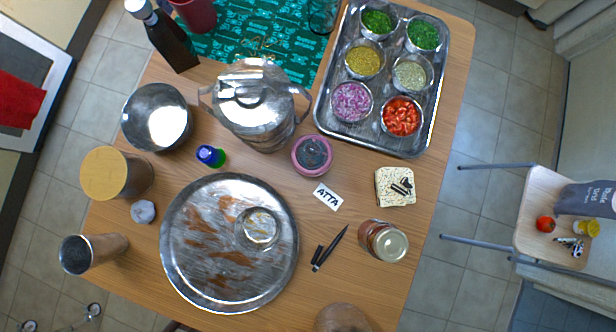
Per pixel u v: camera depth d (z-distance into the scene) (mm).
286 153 520
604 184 662
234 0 556
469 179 1272
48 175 1255
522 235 795
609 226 839
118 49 1334
